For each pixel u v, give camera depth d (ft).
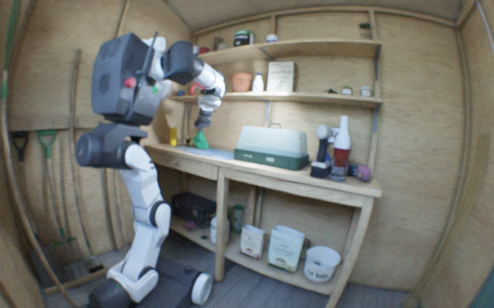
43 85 2.263
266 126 4.490
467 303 0.782
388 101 3.142
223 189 3.490
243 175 3.245
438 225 2.598
